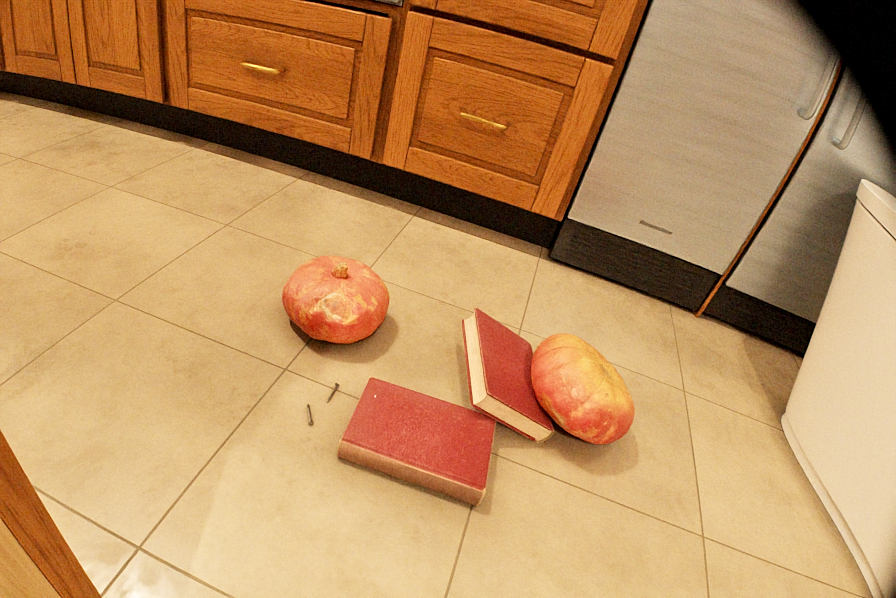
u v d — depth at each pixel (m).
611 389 0.660
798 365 1.037
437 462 0.624
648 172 0.946
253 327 0.810
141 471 0.582
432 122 1.043
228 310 0.831
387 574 0.542
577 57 0.868
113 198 1.052
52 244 0.891
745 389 0.925
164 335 0.760
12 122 1.315
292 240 1.035
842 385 0.699
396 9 0.943
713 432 0.812
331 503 0.596
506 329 0.816
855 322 0.678
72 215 0.976
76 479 0.557
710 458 0.764
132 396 0.662
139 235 0.957
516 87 0.941
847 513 0.672
